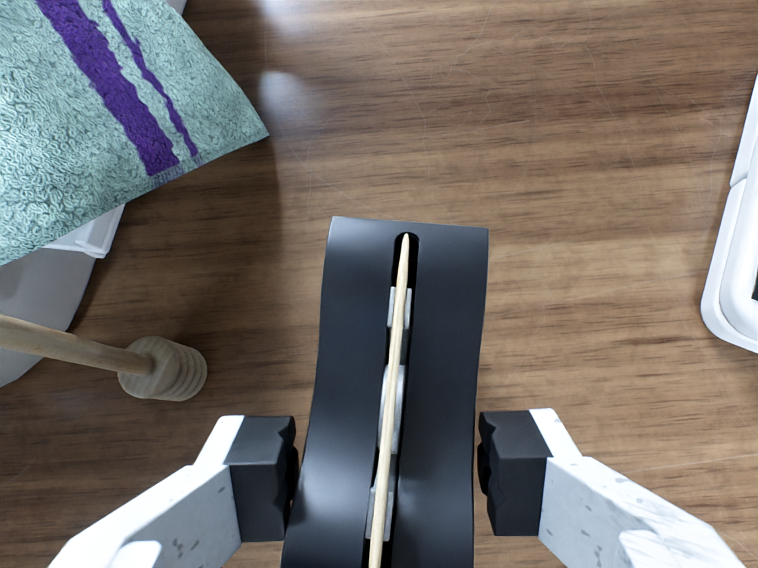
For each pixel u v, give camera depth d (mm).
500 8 219
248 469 82
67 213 113
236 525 85
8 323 96
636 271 181
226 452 84
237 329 183
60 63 117
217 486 79
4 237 106
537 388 171
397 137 203
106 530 67
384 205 194
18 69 107
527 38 214
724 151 194
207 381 178
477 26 217
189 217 197
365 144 203
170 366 152
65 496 169
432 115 205
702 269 180
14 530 167
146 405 177
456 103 206
